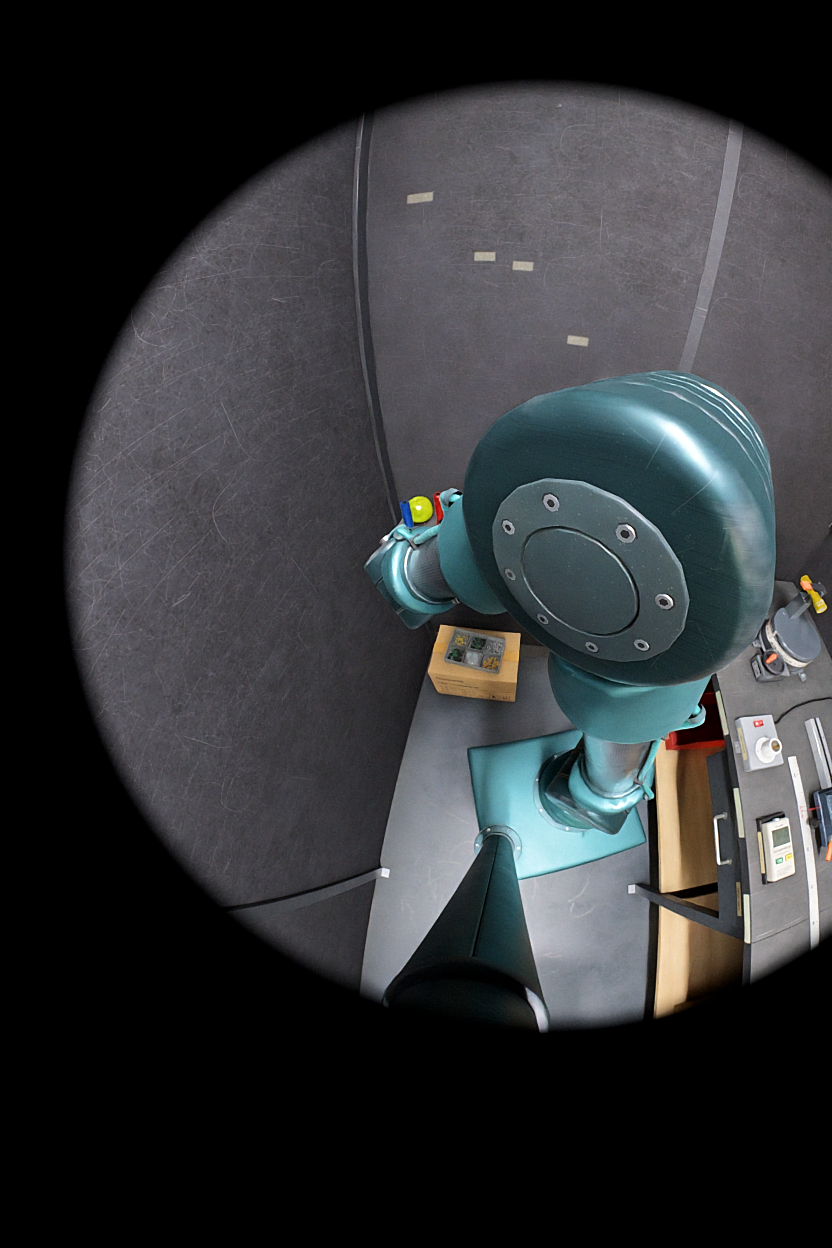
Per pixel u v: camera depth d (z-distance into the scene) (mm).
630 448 59
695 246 404
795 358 522
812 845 373
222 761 278
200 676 271
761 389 597
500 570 110
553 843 433
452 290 514
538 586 101
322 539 583
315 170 195
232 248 169
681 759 1038
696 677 84
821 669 739
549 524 82
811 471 723
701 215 352
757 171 241
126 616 162
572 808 324
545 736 594
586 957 571
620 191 345
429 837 898
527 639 1460
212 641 301
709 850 756
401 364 633
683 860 739
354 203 322
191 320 171
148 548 195
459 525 150
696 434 55
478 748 559
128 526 164
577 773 323
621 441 60
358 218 352
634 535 68
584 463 68
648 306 515
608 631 93
